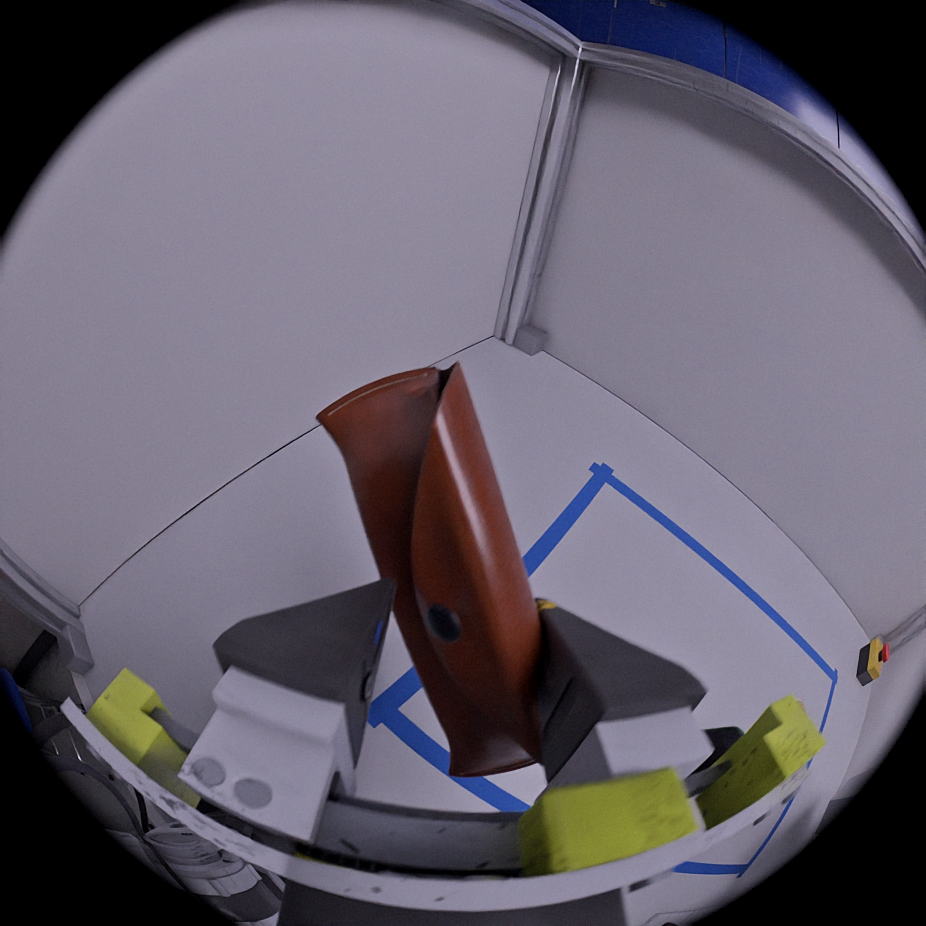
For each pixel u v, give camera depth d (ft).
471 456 0.285
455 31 0.410
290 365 1.042
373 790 0.572
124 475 0.686
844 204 0.317
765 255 0.811
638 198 1.062
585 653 0.224
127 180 0.247
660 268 1.202
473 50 0.519
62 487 0.470
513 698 0.263
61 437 0.429
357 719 0.184
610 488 1.314
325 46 0.293
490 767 0.333
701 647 0.905
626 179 1.035
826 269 0.603
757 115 0.332
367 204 0.846
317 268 0.886
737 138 0.536
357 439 0.358
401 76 0.520
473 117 0.802
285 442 1.223
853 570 0.923
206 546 0.919
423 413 0.314
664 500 1.313
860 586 0.877
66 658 0.363
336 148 0.625
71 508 0.518
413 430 0.322
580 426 1.522
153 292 0.519
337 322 1.086
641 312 1.390
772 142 0.415
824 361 0.815
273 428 1.137
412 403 0.335
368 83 0.490
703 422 1.438
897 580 0.588
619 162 0.996
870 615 0.787
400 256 1.094
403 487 0.331
